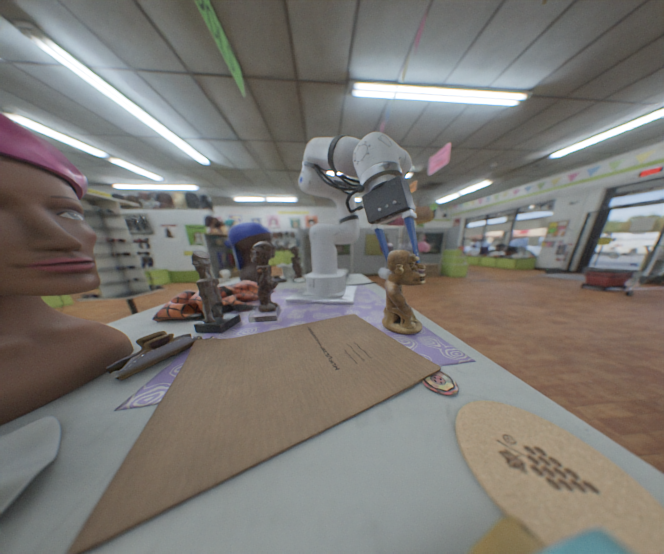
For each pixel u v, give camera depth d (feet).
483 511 0.322
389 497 0.342
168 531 0.305
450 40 5.432
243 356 0.786
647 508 0.315
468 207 25.578
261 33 5.200
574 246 14.674
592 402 2.709
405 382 0.615
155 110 7.999
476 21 4.996
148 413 0.528
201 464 0.392
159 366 0.742
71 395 0.598
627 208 12.496
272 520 0.316
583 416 2.490
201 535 0.300
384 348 0.831
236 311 1.386
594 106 8.154
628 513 0.309
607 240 9.462
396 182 0.926
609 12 4.853
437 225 29.308
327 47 5.565
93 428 0.485
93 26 4.984
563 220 15.474
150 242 12.386
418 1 4.586
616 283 9.136
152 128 9.176
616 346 4.184
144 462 0.398
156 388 0.620
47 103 7.513
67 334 0.637
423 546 0.286
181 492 0.347
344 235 1.694
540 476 0.361
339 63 6.075
